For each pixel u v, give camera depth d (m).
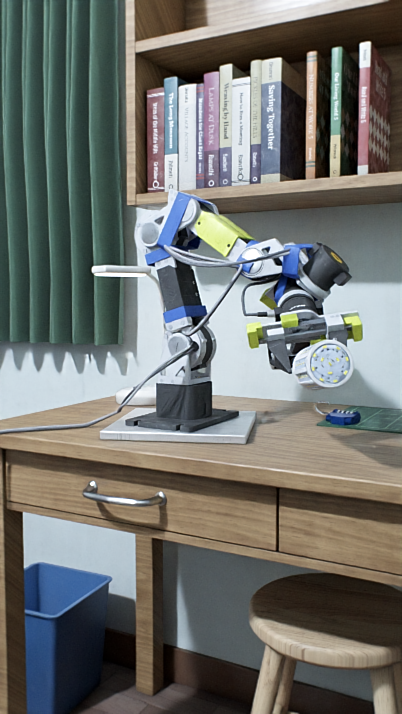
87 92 1.635
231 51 1.368
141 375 1.686
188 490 0.988
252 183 1.307
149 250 1.140
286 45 1.336
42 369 1.837
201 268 1.585
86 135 1.641
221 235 1.065
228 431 1.063
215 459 0.936
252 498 0.939
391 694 1.003
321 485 0.858
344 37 1.294
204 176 1.354
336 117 1.219
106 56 1.602
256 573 1.572
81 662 1.586
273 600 1.149
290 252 0.994
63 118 1.668
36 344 1.841
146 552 1.609
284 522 0.919
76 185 1.630
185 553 1.661
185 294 1.123
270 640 1.039
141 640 1.634
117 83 1.601
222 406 1.401
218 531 0.969
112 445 1.025
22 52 1.669
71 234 1.635
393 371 1.391
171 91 1.377
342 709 1.483
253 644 1.589
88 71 1.632
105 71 1.602
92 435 1.100
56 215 1.670
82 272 1.655
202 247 1.580
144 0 1.398
